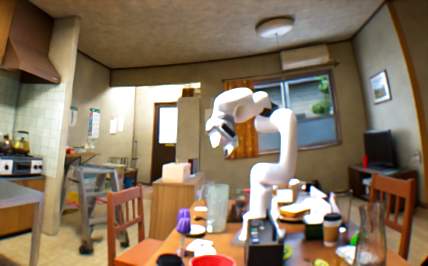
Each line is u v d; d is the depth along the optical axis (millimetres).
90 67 4379
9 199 1059
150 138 5283
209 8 2599
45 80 2743
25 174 2117
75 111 3769
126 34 3379
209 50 3740
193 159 2275
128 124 5366
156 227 1625
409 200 446
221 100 753
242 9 2558
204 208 1088
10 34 2444
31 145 2447
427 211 874
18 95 2832
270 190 670
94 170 2173
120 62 4568
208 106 3858
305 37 3116
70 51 2787
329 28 2805
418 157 1231
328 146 2619
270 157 3016
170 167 1882
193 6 2590
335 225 440
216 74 4038
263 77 3628
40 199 1252
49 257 1441
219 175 3249
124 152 4982
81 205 1884
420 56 1582
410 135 1446
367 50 2553
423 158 1171
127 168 4544
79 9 2846
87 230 1696
